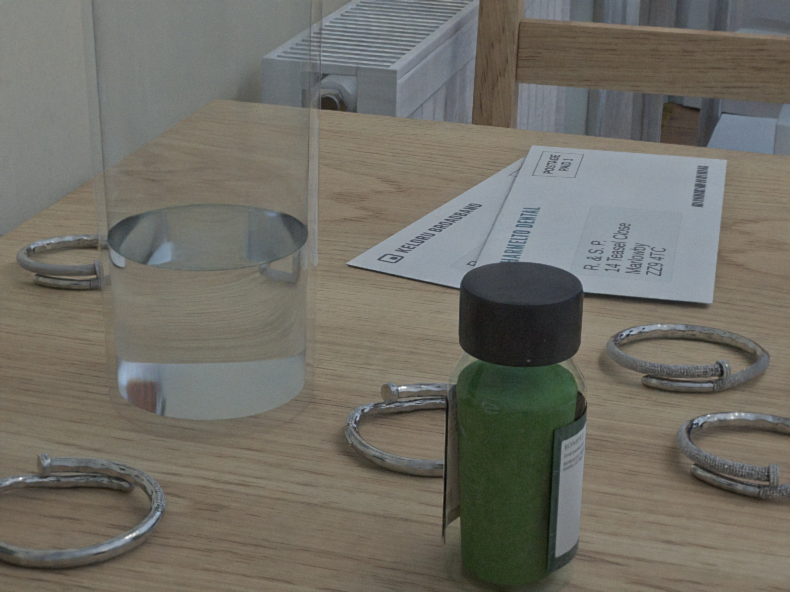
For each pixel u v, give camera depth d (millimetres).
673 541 571
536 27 1266
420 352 713
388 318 746
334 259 813
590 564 556
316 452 627
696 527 580
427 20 1291
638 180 919
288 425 647
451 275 791
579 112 2584
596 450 632
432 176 934
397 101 1160
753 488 597
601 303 766
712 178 927
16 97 918
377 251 820
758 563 558
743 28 3740
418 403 658
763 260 821
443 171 943
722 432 647
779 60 1230
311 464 618
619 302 768
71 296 764
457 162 959
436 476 609
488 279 516
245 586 540
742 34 1240
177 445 630
